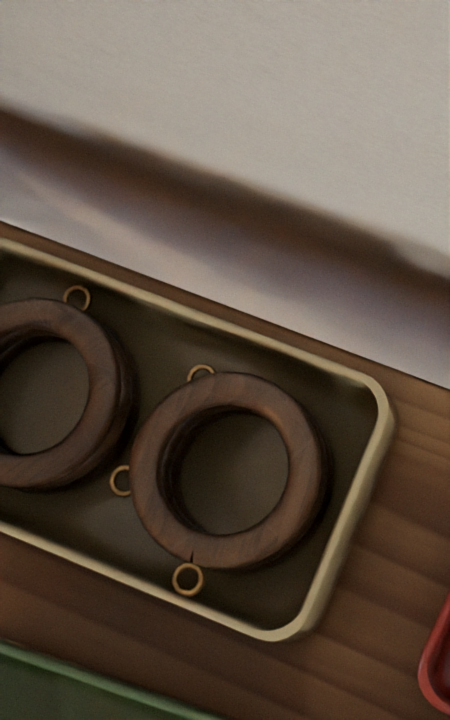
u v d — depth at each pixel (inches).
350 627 20.17
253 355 20.99
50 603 20.66
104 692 20.13
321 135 17.14
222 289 32.24
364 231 21.15
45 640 20.55
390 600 20.20
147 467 19.62
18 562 20.84
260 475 20.66
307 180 19.52
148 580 19.74
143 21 15.55
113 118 20.44
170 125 19.54
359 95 15.12
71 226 31.94
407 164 16.90
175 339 21.23
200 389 19.78
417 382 20.87
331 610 20.25
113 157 23.03
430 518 20.40
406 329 27.90
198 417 20.20
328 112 16.13
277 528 19.25
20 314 20.28
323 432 20.45
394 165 17.16
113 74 18.14
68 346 21.38
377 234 21.01
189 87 17.36
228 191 22.14
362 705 19.91
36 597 20.70
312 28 13.71
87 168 24.76
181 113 18.69
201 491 20.69
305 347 21.14
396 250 21.54
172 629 20.41
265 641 20.24
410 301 24.99
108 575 19.58
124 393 20.35
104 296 21.37
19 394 21.29
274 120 17.30
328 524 20.40
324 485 19.85
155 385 21.11
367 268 23.68
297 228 22.79
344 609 20.23
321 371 20.35
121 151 22.36
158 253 30.81
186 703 19.56
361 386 20.22
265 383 19.77
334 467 20.58
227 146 19.43
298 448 19.46
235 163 20.19
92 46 17.28
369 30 13.18
